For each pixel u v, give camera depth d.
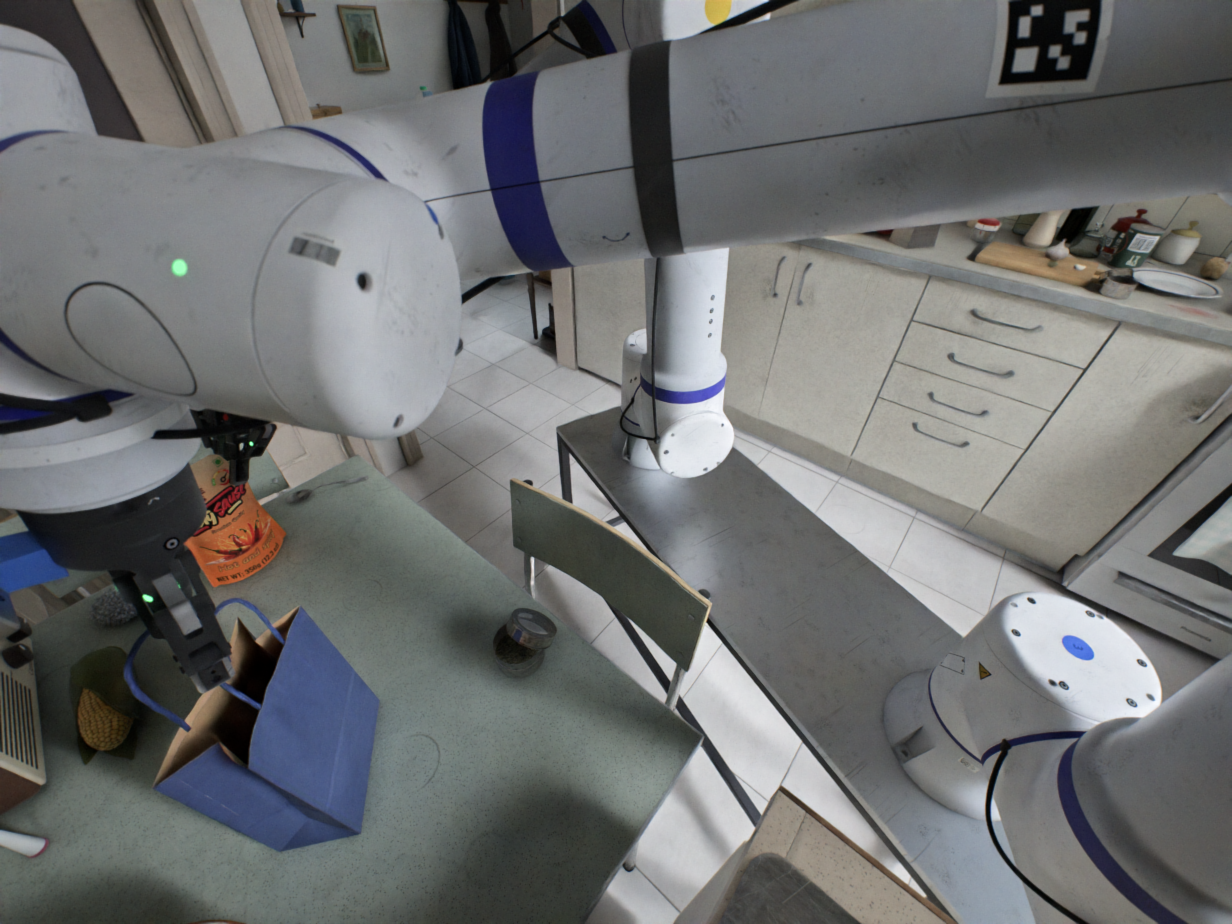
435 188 0.246
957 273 1.348
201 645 0.292
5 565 0.245
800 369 1.827
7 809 0.496
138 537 0.266
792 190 0.224
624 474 1.146
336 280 0.149
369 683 0.616
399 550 0.775
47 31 0.965
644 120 0.219
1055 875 0.427
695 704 1.327
